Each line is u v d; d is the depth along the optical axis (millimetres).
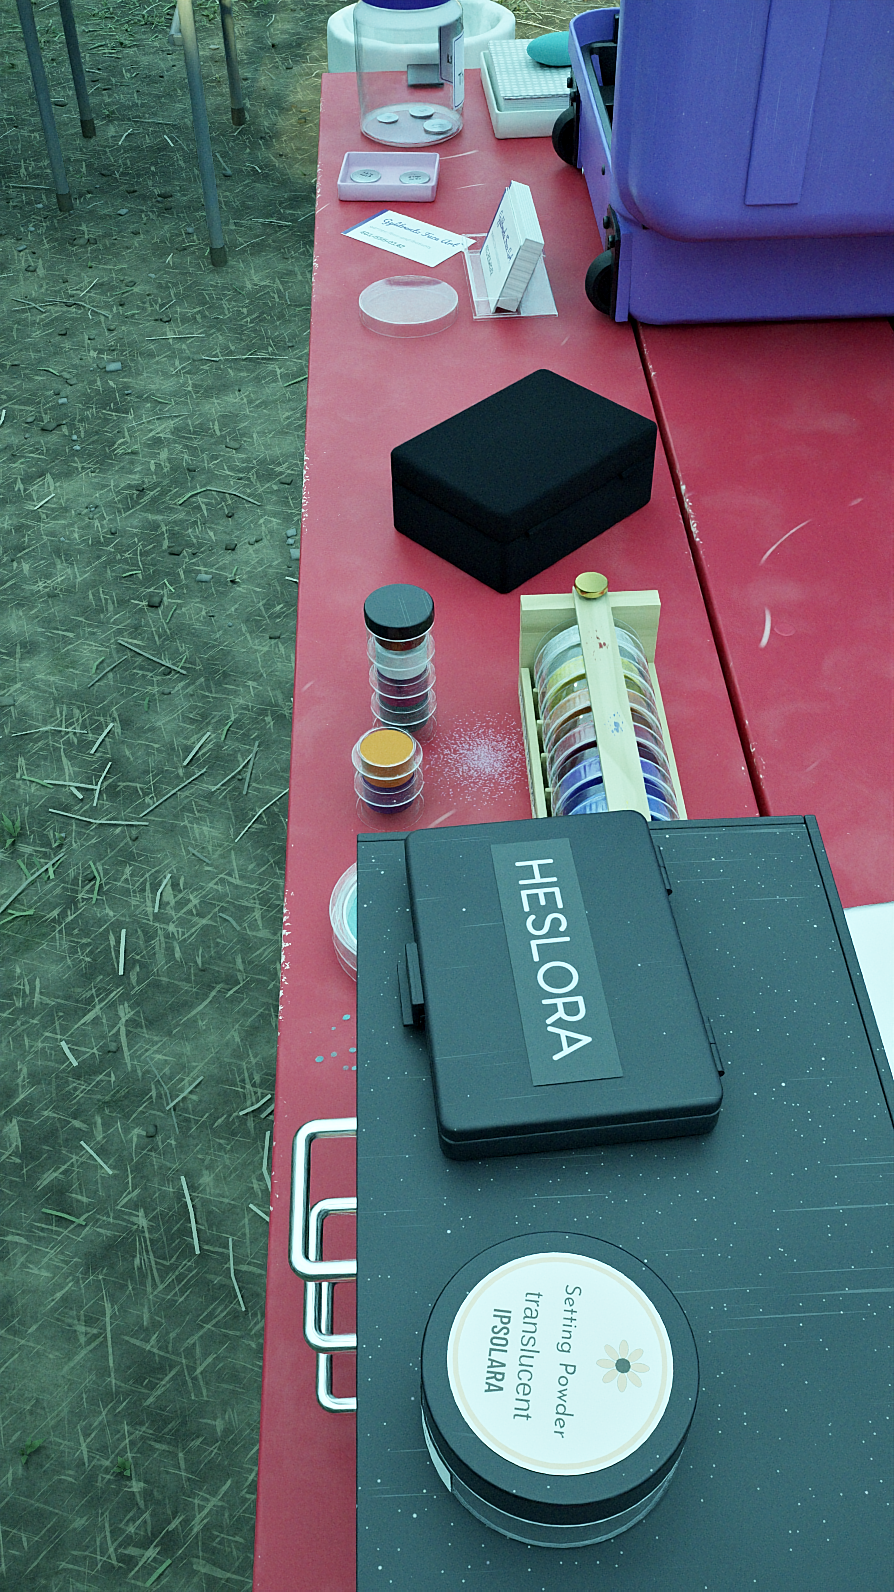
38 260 2671
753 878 460
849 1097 404
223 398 2333
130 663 1888
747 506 846
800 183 833
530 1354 326
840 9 770
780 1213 380
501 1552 325
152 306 2545
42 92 2652
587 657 655
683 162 824
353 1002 606
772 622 773
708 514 841
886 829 669
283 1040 594
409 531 823
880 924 631
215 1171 1379
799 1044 417
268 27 3488
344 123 1237
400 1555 325
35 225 2770
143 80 3267
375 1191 386
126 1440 1208
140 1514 1168
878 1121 399
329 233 1095
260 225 2758
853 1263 371
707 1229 378
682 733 715
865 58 788
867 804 680
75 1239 1333
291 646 1907
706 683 740
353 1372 499
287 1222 538
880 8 771
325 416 919
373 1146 396
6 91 3233
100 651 1905
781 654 755
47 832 1684
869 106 807
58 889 1624
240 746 1778
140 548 2059
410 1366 354
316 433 905
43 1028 1495
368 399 932
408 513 814
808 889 456
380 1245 376
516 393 837
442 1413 318
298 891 648
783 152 820
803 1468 336
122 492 2155
